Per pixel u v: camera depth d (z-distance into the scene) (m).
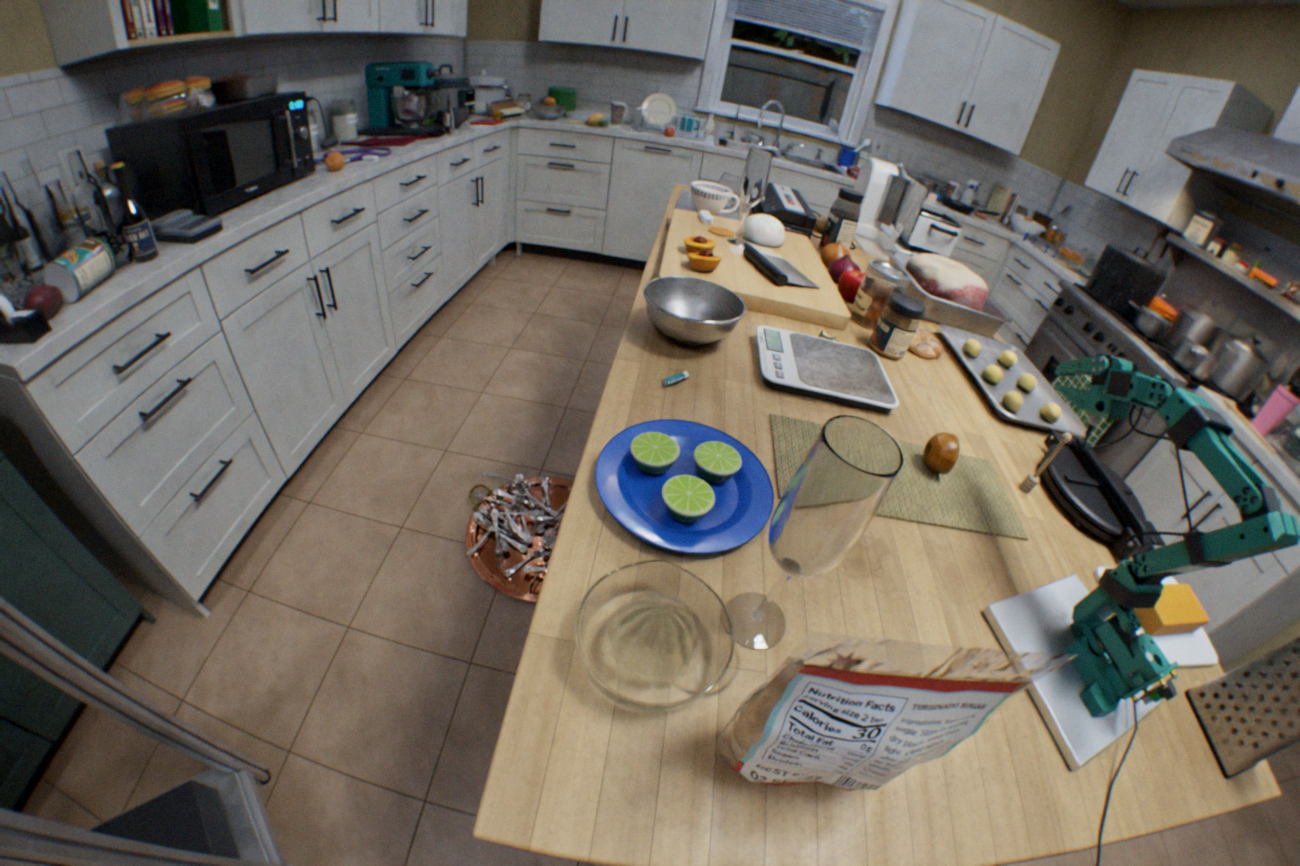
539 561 1.468
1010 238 2.552
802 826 0.286
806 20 2.420
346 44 1.698
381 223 1.624
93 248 0.654
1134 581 0.331
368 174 1.432
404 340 2.028
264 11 0.985
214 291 0.954
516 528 1.494
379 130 1.921
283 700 1.000
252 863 0.561
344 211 1.390
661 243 1.082
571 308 2.684
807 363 0.718
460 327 2.397
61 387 0.600
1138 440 1.485
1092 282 1.810
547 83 2.867
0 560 0.564
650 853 0.266
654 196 2.795
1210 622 1.083
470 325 2.422
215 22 0.868
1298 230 1.098
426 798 0.920
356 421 1.792
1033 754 0.326
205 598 1.136
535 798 0.283
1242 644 1.131
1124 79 2.003
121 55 0.767
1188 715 0.346
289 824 0.793
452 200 2.152
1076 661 0.380
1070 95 2.307
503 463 1.749
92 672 0.446
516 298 2.698
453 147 1.986
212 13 0.845
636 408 0.612
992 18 1.947
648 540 0.443
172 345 0.861
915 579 0.467
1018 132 2.351
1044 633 0.410
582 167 2.709
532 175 2.773
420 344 2.241
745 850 0.272
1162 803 0.278
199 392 0.979
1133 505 0.524
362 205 1.477
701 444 0.530
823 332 0.828
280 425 1.329
